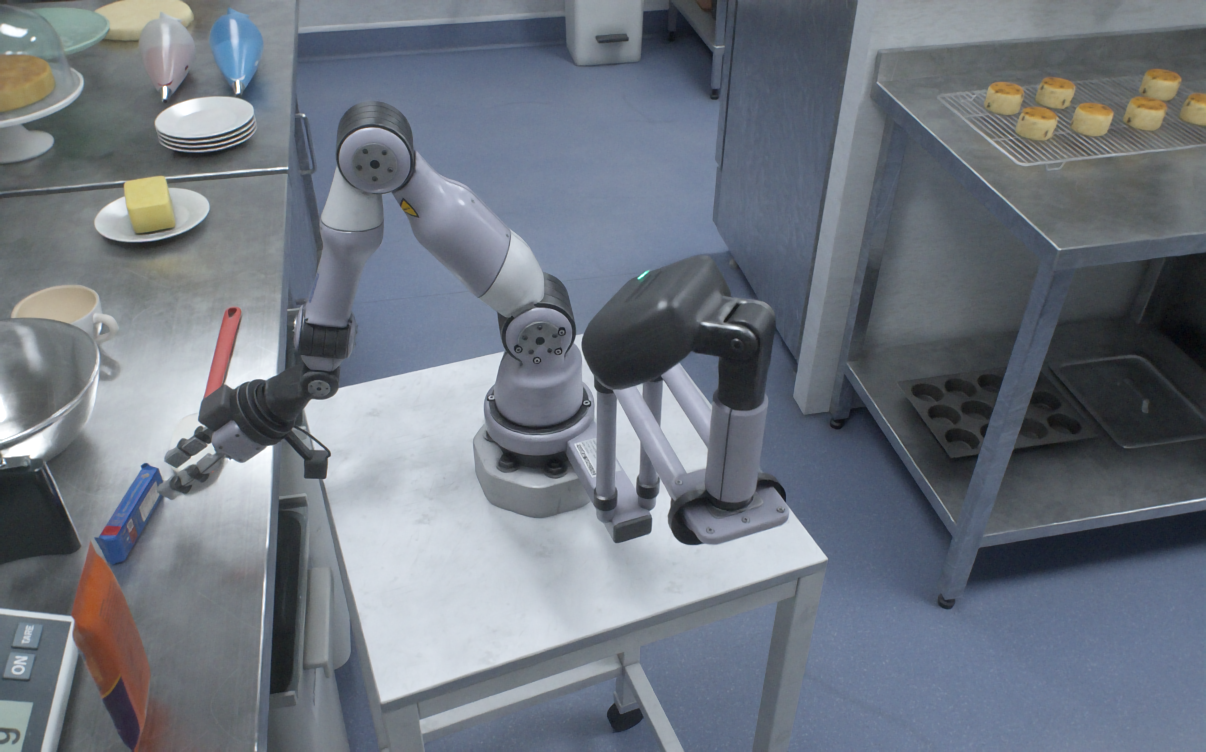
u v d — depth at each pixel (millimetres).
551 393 1019
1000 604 2174
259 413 1016
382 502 1104
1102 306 2646
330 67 4510
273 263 1524
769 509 643
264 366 1326
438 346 2892
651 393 885
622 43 4514
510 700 1743
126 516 1064
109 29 2017
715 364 2832
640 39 4527
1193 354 2566
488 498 1103
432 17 4572
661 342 556
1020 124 1823
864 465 2511
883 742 1916
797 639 1114
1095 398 2368
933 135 1889
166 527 1103
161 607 1018
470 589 1010
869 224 2258
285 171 1773
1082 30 2137
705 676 2027
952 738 1923
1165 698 1993
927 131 1908
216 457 1042
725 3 4026
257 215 1637
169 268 1511
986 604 2174
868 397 2376
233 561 1065
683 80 4424
